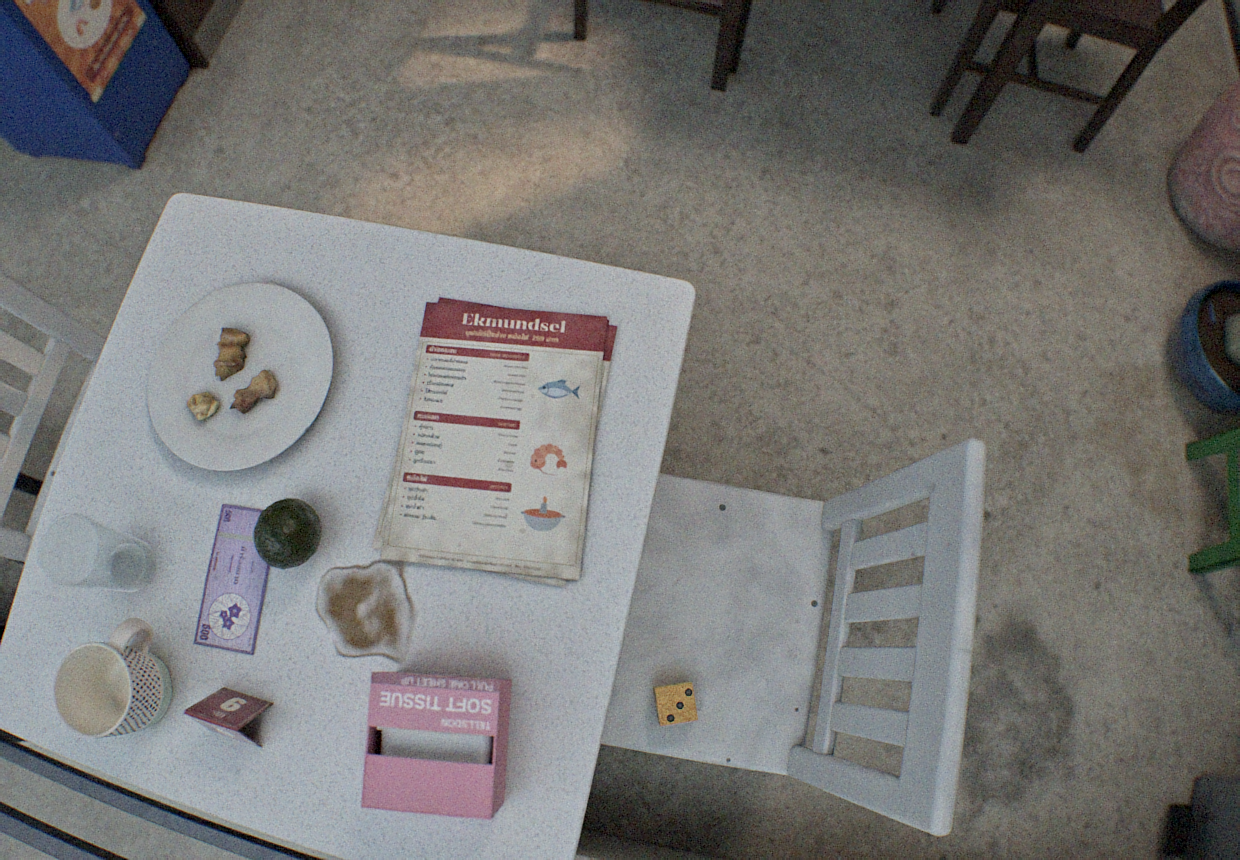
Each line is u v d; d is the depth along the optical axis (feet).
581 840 4.247
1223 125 5.048
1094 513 5.154
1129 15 4.661
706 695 3.468
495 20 6.405
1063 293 5.650
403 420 2.776
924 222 5.816
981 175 5.952
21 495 5.199
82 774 3.270
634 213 5.826
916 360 5.484
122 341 2.874
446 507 2.667
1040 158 6.014
